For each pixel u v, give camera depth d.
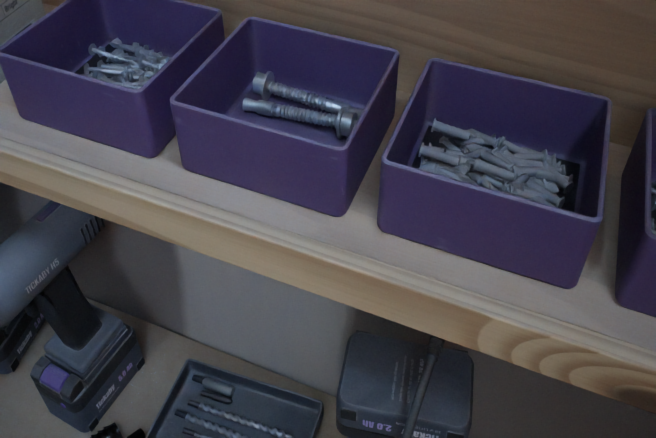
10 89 0.424
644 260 0.305
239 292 0.755
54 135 0.429
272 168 0.369
